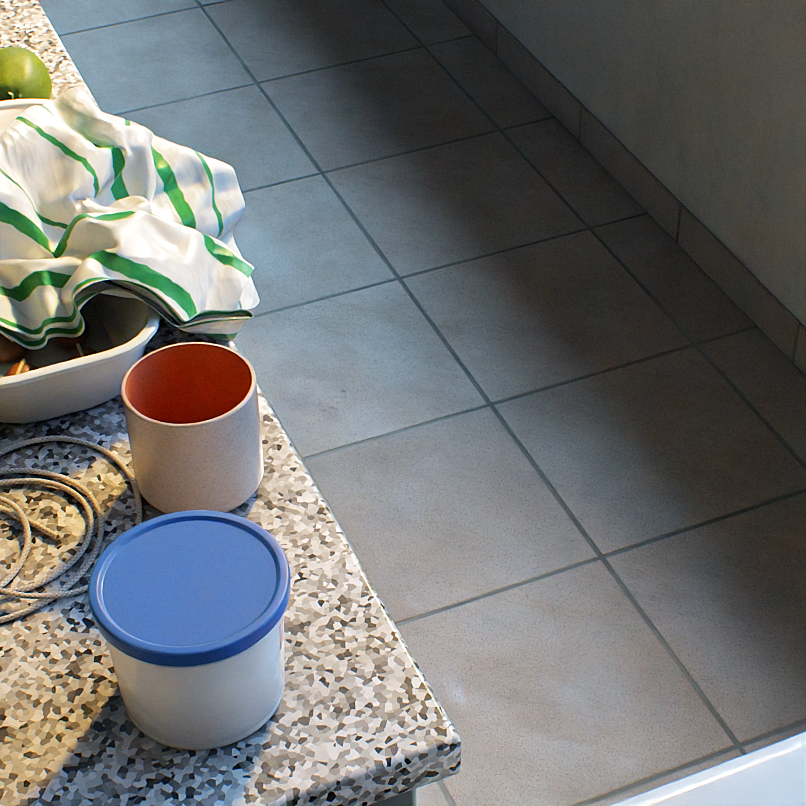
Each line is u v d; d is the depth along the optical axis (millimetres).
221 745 916
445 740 920
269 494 1068
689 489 2324
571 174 2925
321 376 2521
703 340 2572
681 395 2475
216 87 3169
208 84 3178
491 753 1990
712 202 2626
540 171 2934
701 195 2652
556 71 3018
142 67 3231
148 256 1133
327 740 921
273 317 2632
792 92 2338
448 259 2741
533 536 2261
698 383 2495
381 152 2988
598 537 2257
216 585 894
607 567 2217
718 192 2600
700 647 2108
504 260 2736
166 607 882
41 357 1170
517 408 2459
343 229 2810
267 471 1085
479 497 2319
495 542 2253
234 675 883
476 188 2897
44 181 1213
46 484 1075
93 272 1114
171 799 893
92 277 1110
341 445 2404
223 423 1004
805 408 2449
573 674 2079
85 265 1121
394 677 954
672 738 2002
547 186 2898
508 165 2950
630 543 2247
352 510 2304
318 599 1000
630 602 2168
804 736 933
